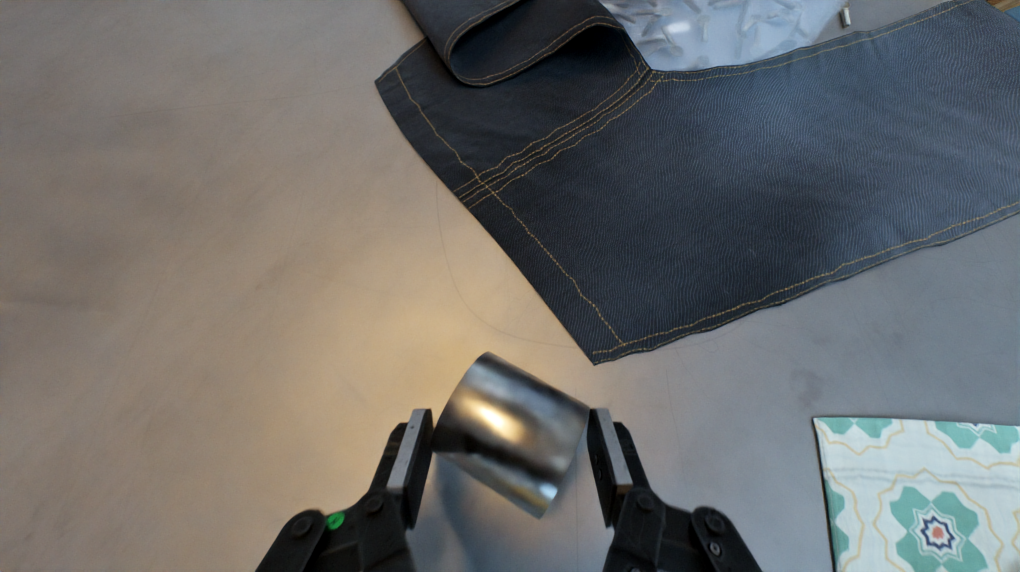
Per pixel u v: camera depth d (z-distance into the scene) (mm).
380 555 99
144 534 174
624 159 230
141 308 216
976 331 184
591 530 164
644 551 100
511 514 168
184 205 241
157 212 240
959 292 191
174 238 232
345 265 218
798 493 164
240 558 168
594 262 207
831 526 158
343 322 206
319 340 203
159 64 291
